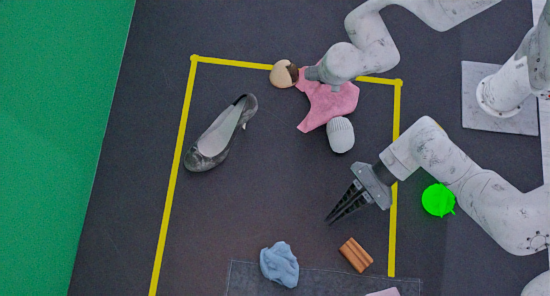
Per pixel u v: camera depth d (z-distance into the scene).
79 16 1.169
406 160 1.135
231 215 1.359
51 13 1.031
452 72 1.505
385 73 1.501
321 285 1.298
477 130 1.446
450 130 1.445
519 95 1.347
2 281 0.959
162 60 1.507
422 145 1.054
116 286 1.296
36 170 1.045
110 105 1.454
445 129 1.446
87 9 1.211
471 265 1.323
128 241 1.333
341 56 1.102
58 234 1.194
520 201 0.841
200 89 1.478
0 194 0.916
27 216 1.029
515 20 1.566
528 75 1.214
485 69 1.499
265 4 1.575
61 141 1.150
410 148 1.128
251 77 1.492
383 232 1.348
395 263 1.322
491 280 1.311
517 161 1.417
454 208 1.371
